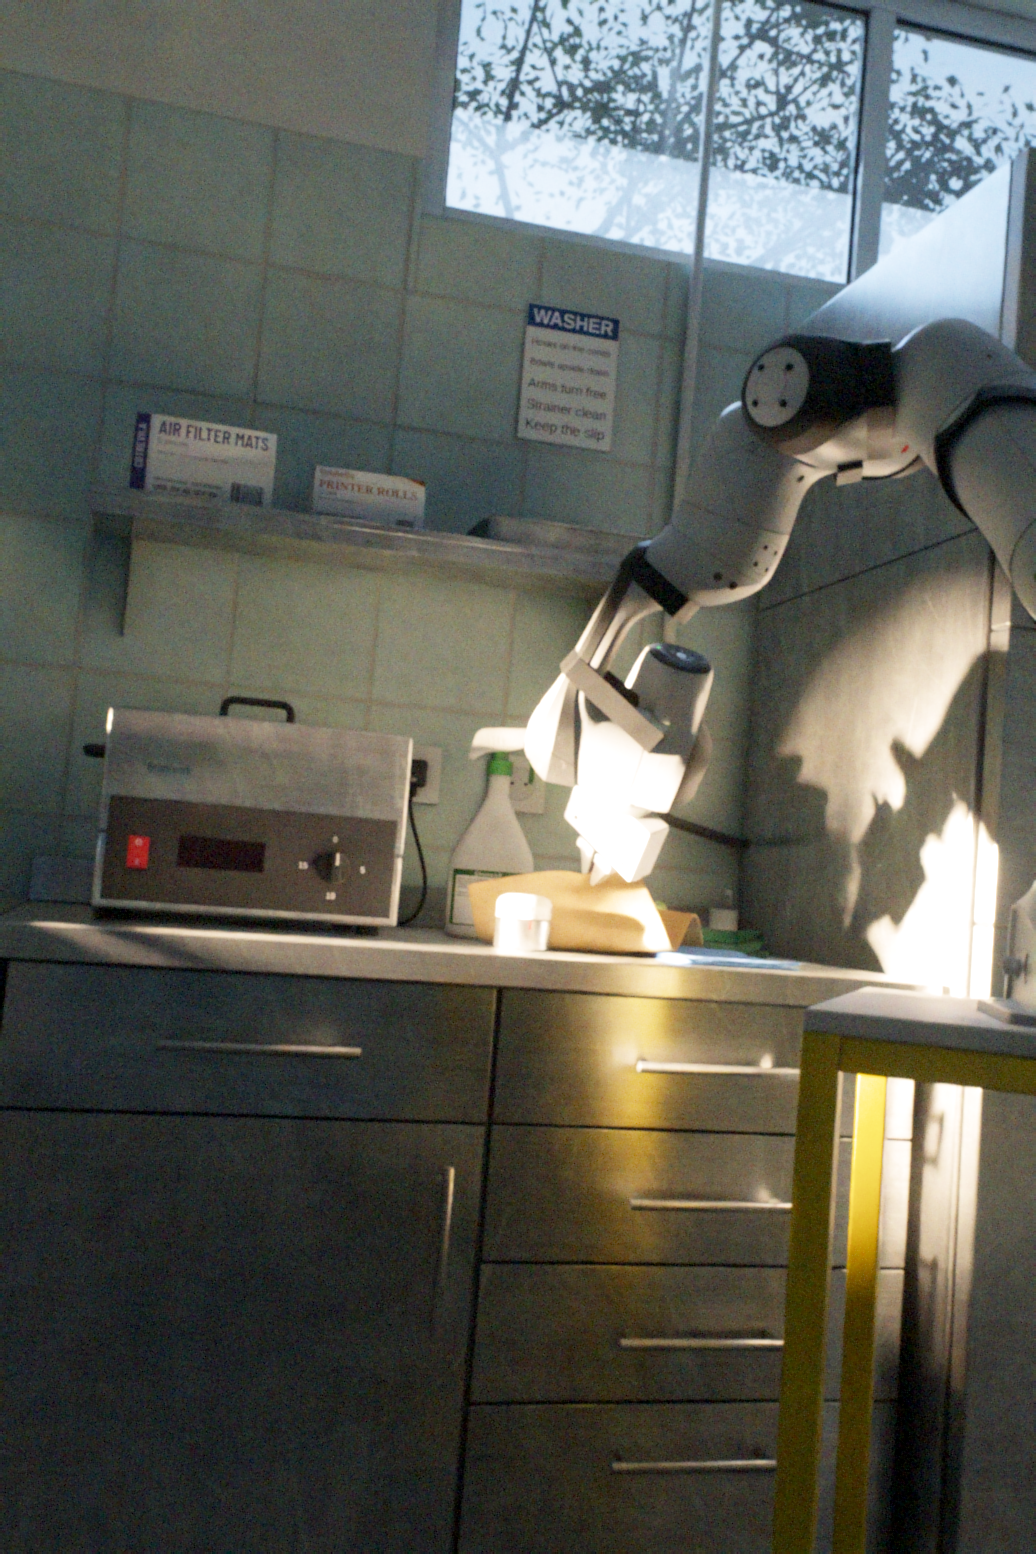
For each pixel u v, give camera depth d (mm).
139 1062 1479
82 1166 1460
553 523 1991
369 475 1971
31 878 2000
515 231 2241
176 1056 1488
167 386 2095
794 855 2095
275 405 2134
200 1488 1474
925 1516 1632
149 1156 1477
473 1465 1545
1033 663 1652
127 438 2078
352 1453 1514
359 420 2166
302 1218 1512
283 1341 1502
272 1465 1493
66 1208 1455
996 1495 1597
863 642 1956
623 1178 1602
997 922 1625
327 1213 1519
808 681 2105
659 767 1473
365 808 1705
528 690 2210
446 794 2170
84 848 2035
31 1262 1444
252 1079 1506
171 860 1644
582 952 1729
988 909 1631
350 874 1694
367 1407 1520
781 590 2225
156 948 1453
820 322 2185
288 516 1879
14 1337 1437
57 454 2052
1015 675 1646
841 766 1983
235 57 2145
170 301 2102
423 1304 1540
